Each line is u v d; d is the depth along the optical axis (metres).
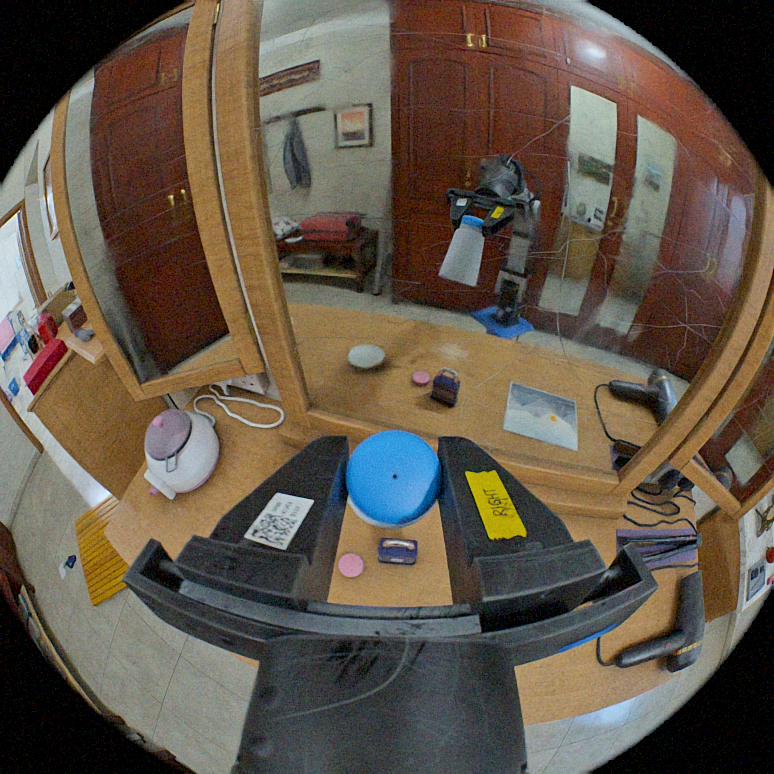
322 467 0.107
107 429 0.674
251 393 0.653
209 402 0.633
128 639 0.543
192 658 0.615
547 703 0.182
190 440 0.453
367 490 0.109
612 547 0.367
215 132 0.244
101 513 0.978
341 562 0.389
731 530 0.273
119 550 0.343
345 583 0.376
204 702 0.448
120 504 0.418
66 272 0.653
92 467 0.600
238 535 0.072
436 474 0.112
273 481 0.098
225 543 0.061
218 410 0.616
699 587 0.185
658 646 0.154
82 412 0.559
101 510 0.992
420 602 0.354
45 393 0.397
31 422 1.385
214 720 0.380
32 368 0.372
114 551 0.850
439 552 0.411
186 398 0.870
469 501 0.088
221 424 0.588
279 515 0.081
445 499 0.102
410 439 0.117
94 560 0.761
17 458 0.813
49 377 0.404
